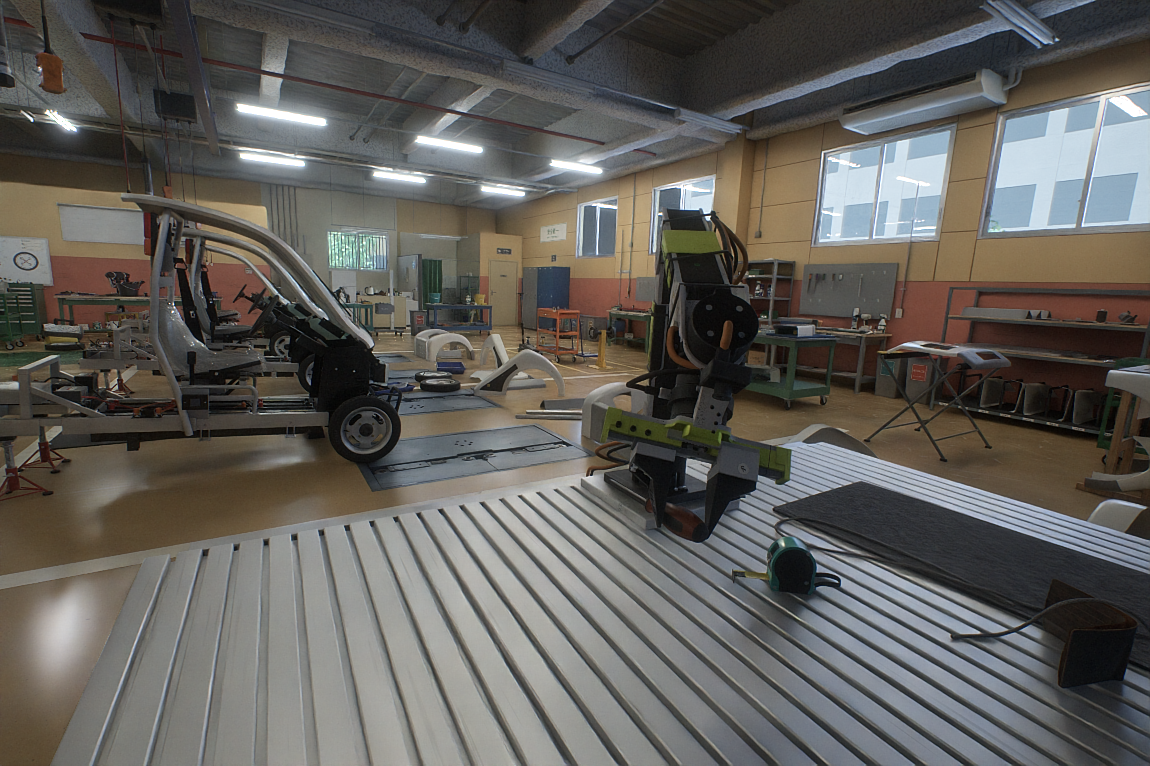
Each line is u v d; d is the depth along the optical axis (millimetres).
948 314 5881
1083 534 850
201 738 414
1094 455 4467
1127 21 4843
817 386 6014
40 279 9950
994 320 5503
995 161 6026
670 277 633
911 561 733
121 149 12631
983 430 5209
